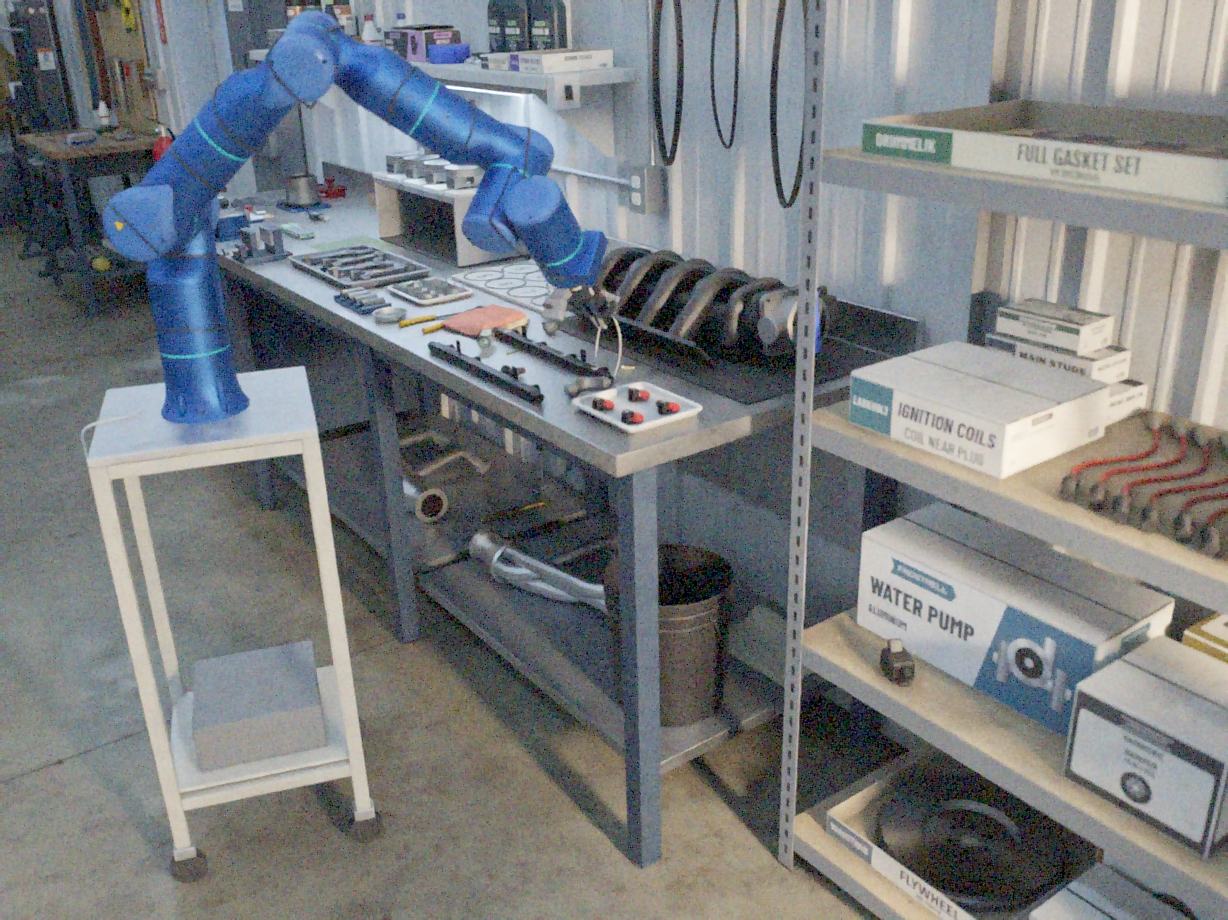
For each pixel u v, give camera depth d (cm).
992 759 174.5
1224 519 151.4
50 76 687.0
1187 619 196.9
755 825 239.1
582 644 268.9
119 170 627.6
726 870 227.3
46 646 311.9
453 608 287.3
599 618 279.5
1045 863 207.8
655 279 251.5
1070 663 173.6
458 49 312.1
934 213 219.3
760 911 217.0
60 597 337.0
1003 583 186.0
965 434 168.3
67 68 790.2
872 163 164.4
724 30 253.4
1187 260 181.0
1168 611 179.5
